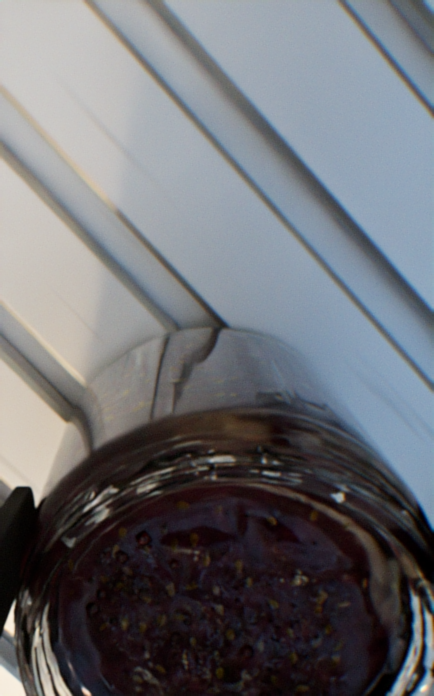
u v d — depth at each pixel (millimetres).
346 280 195
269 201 181
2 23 174
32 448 214
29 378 207
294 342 191
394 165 173
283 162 187
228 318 192
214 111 185
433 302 183
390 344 188
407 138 170
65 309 197
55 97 179
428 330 196
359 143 172
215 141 178
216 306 191
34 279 196
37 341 214
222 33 168
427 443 196
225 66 171
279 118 173
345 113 171
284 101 171
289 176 188
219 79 174
